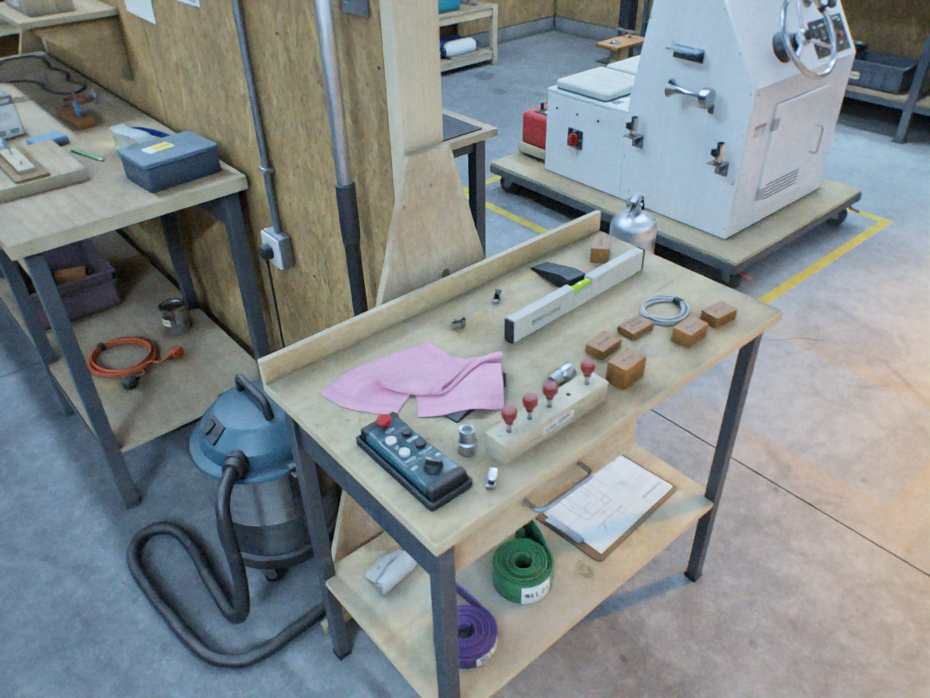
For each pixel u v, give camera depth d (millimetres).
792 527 2130
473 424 1250
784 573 2003
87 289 2647
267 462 1784
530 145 3928
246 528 1892
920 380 2659
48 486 2317
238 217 2051
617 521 1767
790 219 3326
